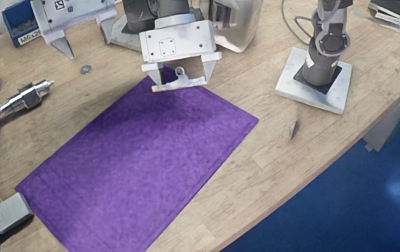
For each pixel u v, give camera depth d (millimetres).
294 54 725
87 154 551
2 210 433
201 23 538
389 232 1297
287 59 737
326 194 1443
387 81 697
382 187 1458
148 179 524
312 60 622
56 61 721
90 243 441
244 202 505
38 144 562
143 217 477
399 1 870
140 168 537
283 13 851
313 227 1333
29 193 488
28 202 476
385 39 803
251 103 647
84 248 434
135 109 625
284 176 538
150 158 552
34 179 507
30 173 515
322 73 630
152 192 508
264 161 558
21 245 426
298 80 666
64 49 451
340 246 1267
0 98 637
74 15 449
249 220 484
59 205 479
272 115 627
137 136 582
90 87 667
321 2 533
